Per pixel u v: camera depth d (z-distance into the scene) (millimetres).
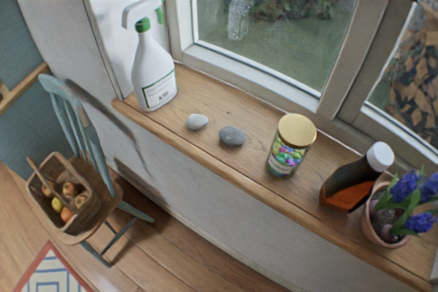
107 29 441
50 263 1187
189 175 715
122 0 425
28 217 1342
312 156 517
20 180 1491
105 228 1348
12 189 1445
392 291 486
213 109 584
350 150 526
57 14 462
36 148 1003
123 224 1368
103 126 948
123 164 1273
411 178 265
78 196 911
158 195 1279
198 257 1279
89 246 1002
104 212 950
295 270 844
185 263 1259
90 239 1305
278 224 592
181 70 661
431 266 358
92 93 727
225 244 1209
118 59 518
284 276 1040
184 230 1361
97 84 636
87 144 901
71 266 1201
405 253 387
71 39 520
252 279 1211
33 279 1109
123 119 713
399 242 349
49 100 956
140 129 682
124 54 526
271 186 481
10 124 804
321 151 524
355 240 417
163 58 496
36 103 894
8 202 1385
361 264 481
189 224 1273
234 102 597
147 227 1364
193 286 1190
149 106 561
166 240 1327
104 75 558
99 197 989
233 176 494
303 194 471
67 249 1256
